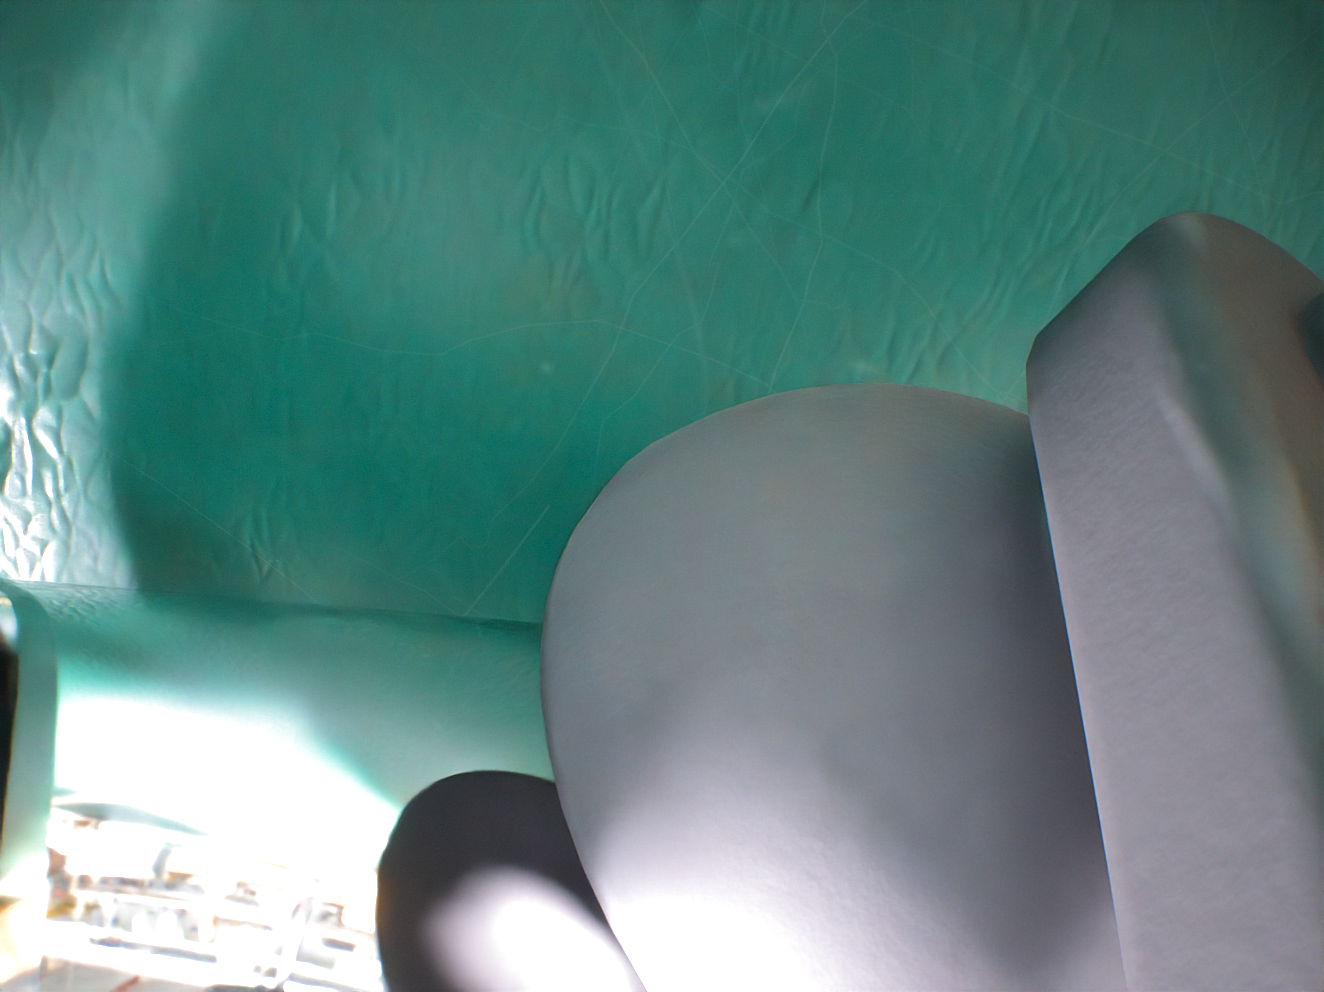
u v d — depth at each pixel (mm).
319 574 97
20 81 73
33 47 71
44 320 84
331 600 98
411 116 74
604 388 85
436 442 89
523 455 89
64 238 80
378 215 78
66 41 71
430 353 84
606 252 79
